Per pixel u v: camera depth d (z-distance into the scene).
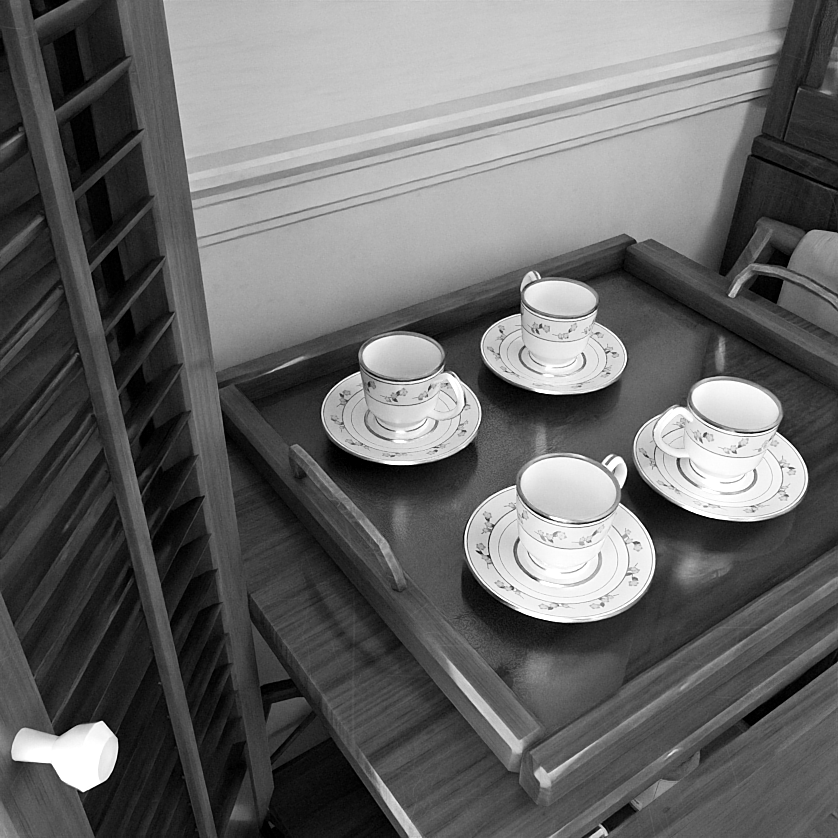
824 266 0.902
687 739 0.498
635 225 1.016
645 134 0.948
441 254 0.868
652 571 0.560
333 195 0.745
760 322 0.793
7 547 0.269
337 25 0.685
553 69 0.830
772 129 0.984
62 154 0.259
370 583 0.550
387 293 0.854
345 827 0.954
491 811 0.462
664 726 0.503
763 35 0.960
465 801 0.466
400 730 0.498
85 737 0.278
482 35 0.766
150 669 0.424
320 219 0.767
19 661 0.281
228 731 0.533
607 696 0.489
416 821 0.457
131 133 0.323
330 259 0.795
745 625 0.524
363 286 0.833
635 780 0.479
